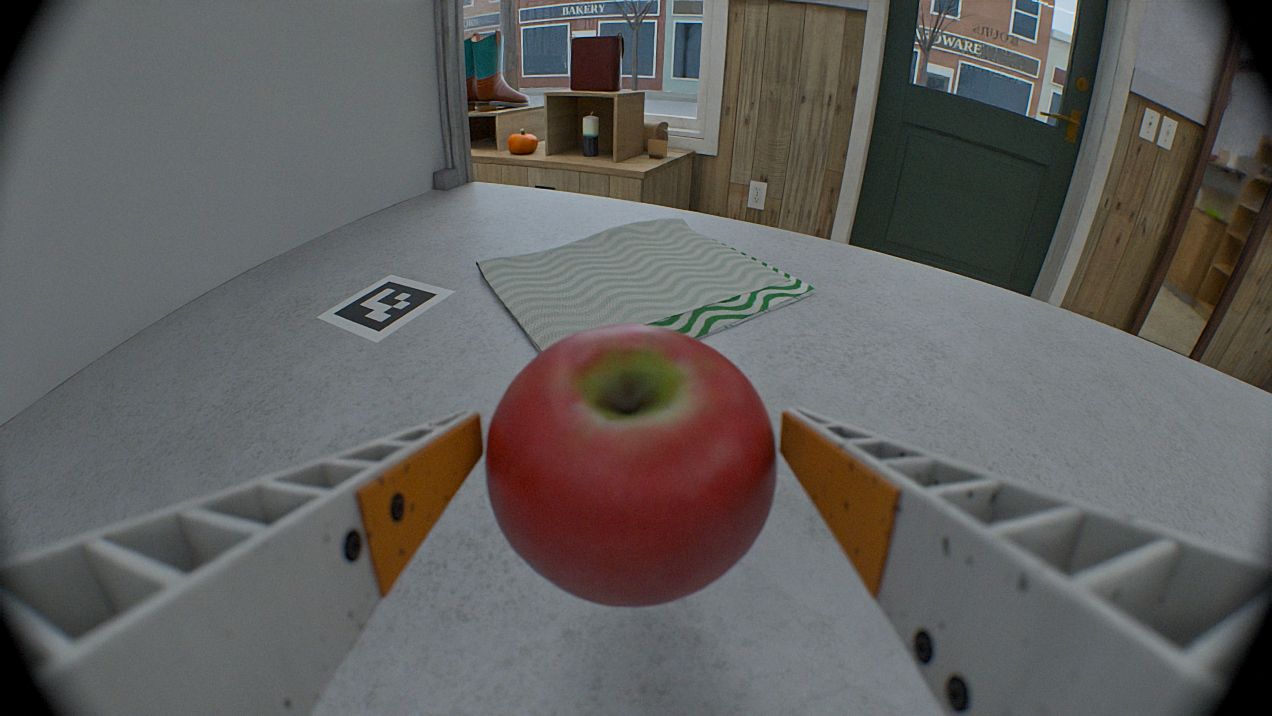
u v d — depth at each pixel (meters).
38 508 0.131
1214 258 0.919
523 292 0.354
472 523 0.186
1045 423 0.241
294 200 0.439
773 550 0.180
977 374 0.287
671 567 0.080
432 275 0.388
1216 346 1.041
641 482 0.077
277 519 0.050
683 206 1.887
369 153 0.515
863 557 0.060
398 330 0.312
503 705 0.124
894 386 0.274
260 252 0.417
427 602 0.153
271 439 0.214
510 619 0.151
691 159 1.824
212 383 0.249
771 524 0.191
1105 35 0.916
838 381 0.278
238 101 0.333
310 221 0.468
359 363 0.277
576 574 0.083
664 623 0.153
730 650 0.144
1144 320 1.186
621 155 1.543
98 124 0.208
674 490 0.077
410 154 0.577
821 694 0.127
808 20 1.374
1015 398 0.264
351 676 0.123
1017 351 0.316
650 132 1.678
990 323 0.354
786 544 0.182
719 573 0.090
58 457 0.165
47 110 0.162
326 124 0.443
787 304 0.361
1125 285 1.220
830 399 0.263
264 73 0.346
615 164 1.508
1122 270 1.205
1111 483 0.191
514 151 1.636
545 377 0.095
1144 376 0.288
